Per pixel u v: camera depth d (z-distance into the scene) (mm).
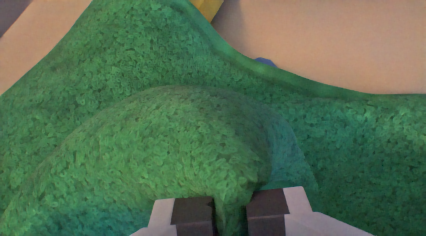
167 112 142
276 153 158
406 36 253
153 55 223
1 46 282
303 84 243
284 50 259
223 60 245
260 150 135
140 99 159
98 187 148
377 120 205
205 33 241
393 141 205
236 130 135
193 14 238
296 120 210
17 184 189
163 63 224
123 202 147
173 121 137
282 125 175
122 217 150
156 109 146
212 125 133
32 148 196
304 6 269
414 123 204
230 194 118
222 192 118
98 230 152
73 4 289
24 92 219
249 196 122
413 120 204
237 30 267
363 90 244
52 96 210
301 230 109
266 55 259
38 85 218
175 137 133
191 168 126
